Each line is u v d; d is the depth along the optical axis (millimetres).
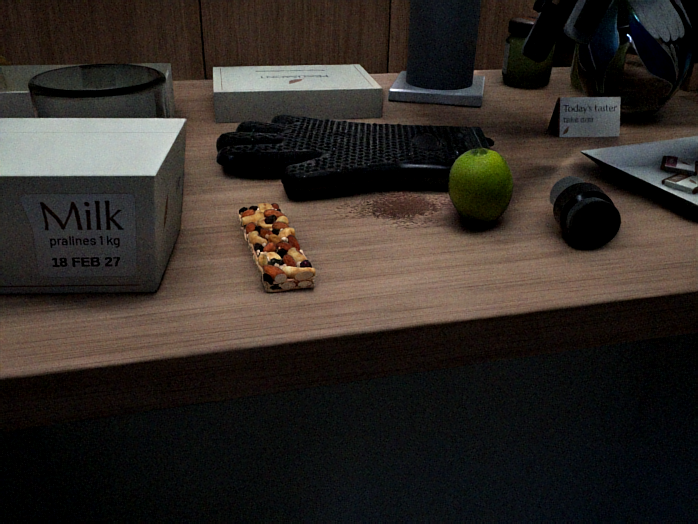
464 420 945
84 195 408
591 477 1072
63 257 432
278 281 452
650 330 479
